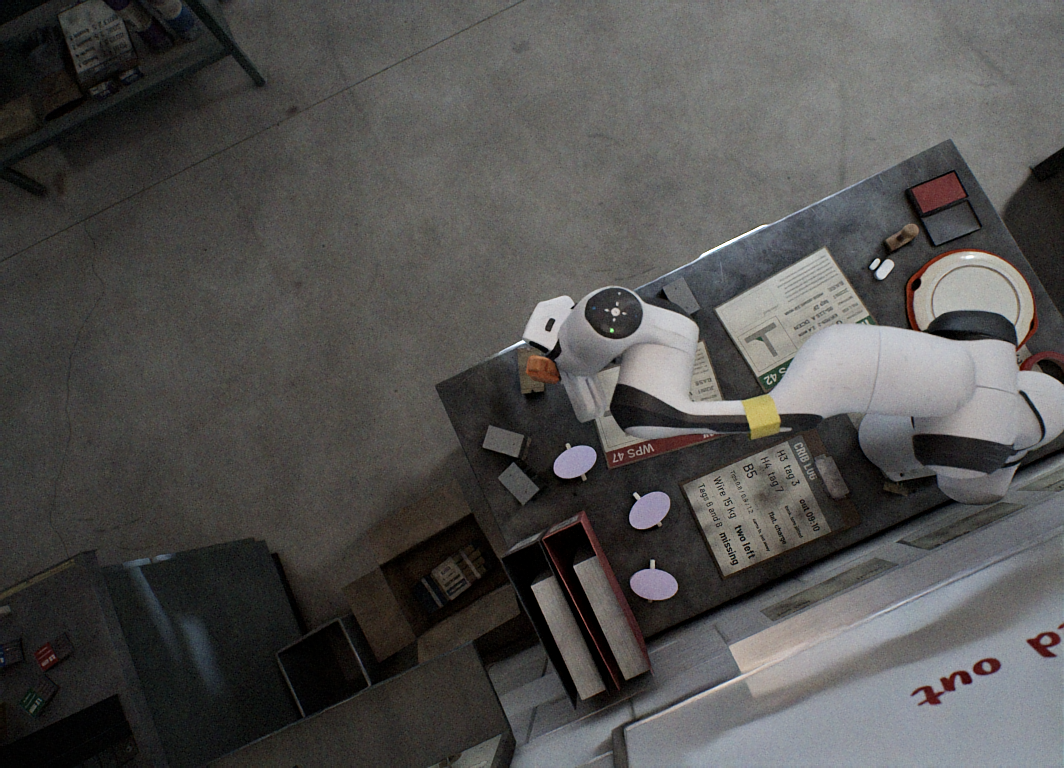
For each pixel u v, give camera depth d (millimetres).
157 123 2624
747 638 1051
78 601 1456
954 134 2310
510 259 2412
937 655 836
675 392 877
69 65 2418
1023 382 891
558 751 1130
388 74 2552
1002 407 841
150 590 1649
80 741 1284
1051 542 1009
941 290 1491
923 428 883
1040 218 2246
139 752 1402
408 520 2167
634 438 1537
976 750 630
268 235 2518
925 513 1502
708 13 2454
